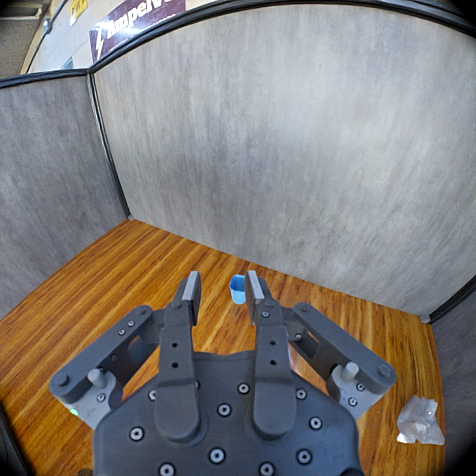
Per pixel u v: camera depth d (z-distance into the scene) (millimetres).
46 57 705
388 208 372
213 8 239
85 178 711
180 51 359
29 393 257
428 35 117
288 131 395
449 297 369
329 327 70
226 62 343
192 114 477
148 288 636
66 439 203
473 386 160
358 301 572
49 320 470
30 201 496
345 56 232
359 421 271
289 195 500
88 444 214
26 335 398
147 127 578
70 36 536
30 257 537
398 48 168
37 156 469
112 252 789
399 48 167
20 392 246
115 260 747
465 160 202
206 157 552
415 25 119
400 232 384
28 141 414
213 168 566
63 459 159
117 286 634
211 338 497
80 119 576
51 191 573
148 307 84
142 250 805
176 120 512
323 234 518
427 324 440
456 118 175
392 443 198
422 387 283
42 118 428
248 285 116
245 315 560
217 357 60
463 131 177
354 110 293
